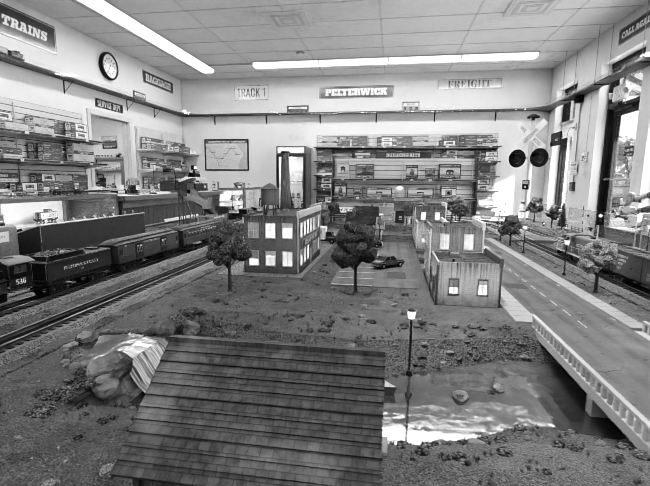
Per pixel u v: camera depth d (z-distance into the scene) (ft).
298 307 2.837
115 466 0.695
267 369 0.795
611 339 2.293
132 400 1.909
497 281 2.854
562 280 3.640
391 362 2.248
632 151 18.314
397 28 19.589
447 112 27.490
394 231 7.248
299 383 0.769
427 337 2.415
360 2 16.779
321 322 2.559
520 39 20.952
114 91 21.986
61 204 13.028
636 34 17.154
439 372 2.216
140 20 18.867
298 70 27.120
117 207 12.957
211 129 30.177
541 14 17.724
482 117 27.209
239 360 0.812
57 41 19.025
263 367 0.795
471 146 26.460
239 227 3.129
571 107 25.428
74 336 2.425
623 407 1.522
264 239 3.844
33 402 1.608
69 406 1.631
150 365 2.114
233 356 0.821
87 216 13.334
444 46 22.129
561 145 25.690
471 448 1.406
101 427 1.449
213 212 8.969
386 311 2.769
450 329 2.487
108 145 31.612
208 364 0.813
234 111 29.720
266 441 0.701
